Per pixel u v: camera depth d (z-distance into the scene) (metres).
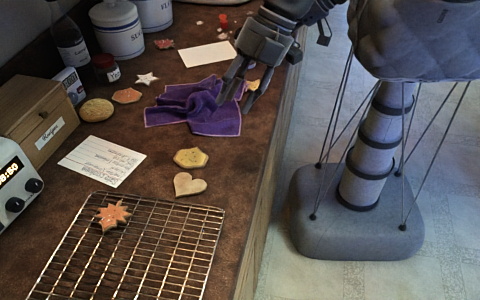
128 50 1.063
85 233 0.663
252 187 0.754
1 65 0.897
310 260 1.611
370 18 0.903
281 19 0.584
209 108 0.905
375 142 1.288
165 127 0.881
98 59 0.958
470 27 0.839
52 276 0.626
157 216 0.707
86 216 0.709
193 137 0.856
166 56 1.096
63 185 0.761
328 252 1.555
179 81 1.009
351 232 1.502
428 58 0.907
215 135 0.857
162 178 0.772
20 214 0.713
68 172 0.786
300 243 1.569
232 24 1.228
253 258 1.078
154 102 0.947
